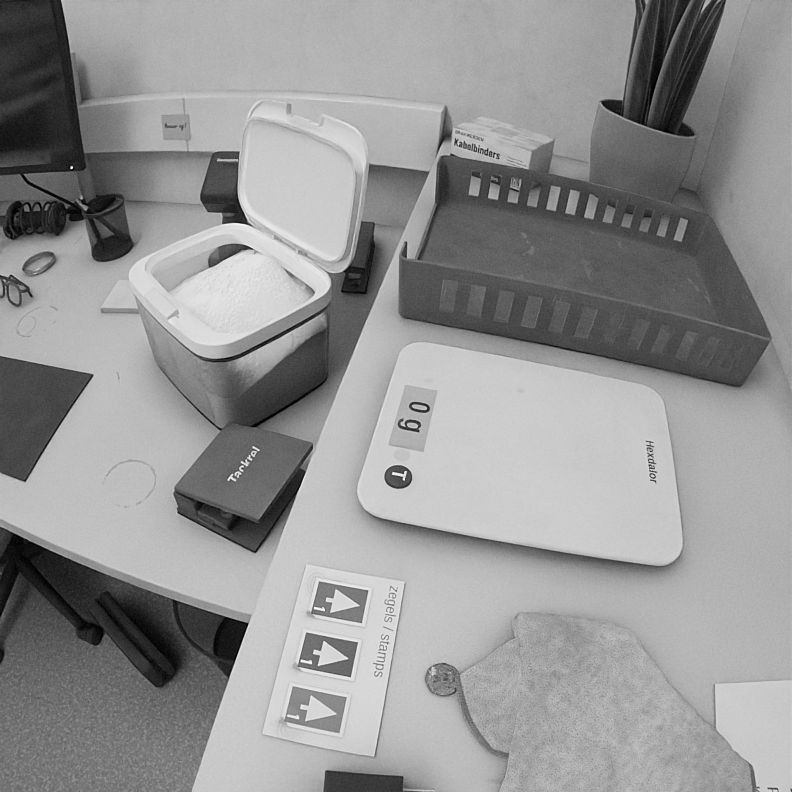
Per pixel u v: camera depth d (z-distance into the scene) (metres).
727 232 0.700
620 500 0.362
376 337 0.491
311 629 0.306
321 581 0.327
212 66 0.847
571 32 0.706
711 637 0.306
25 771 0.861
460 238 0.615
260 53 0.821
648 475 0.378
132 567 0.517
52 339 0.751
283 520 0.575
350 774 0.227
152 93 0.889
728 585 0.334
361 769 0.250
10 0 0.598
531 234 0.636
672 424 0.440
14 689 0.984
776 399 0.473
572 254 0.612
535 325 0.484
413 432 0.393
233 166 0.773
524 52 0.749
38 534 0.526
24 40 0.638
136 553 0.529
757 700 0.269
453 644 0.306
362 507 0.369
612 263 0.607
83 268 0.887
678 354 0.500
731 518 0.374
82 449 0.615
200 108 0.862
